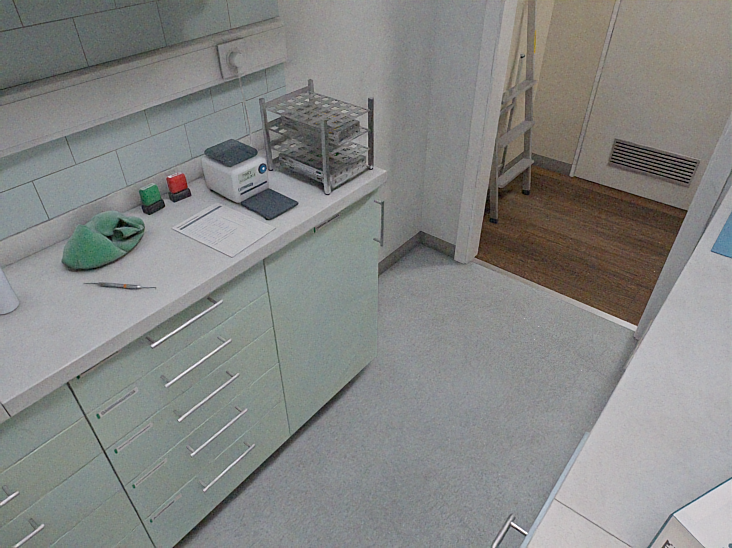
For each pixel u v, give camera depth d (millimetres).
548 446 1878
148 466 1305
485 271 2649
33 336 1037
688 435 861
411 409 2001
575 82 3105
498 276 2618
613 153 3165
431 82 2311
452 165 2456
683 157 2943
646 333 1136
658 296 2124
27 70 1097
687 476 805
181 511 1477
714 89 2706
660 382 945
